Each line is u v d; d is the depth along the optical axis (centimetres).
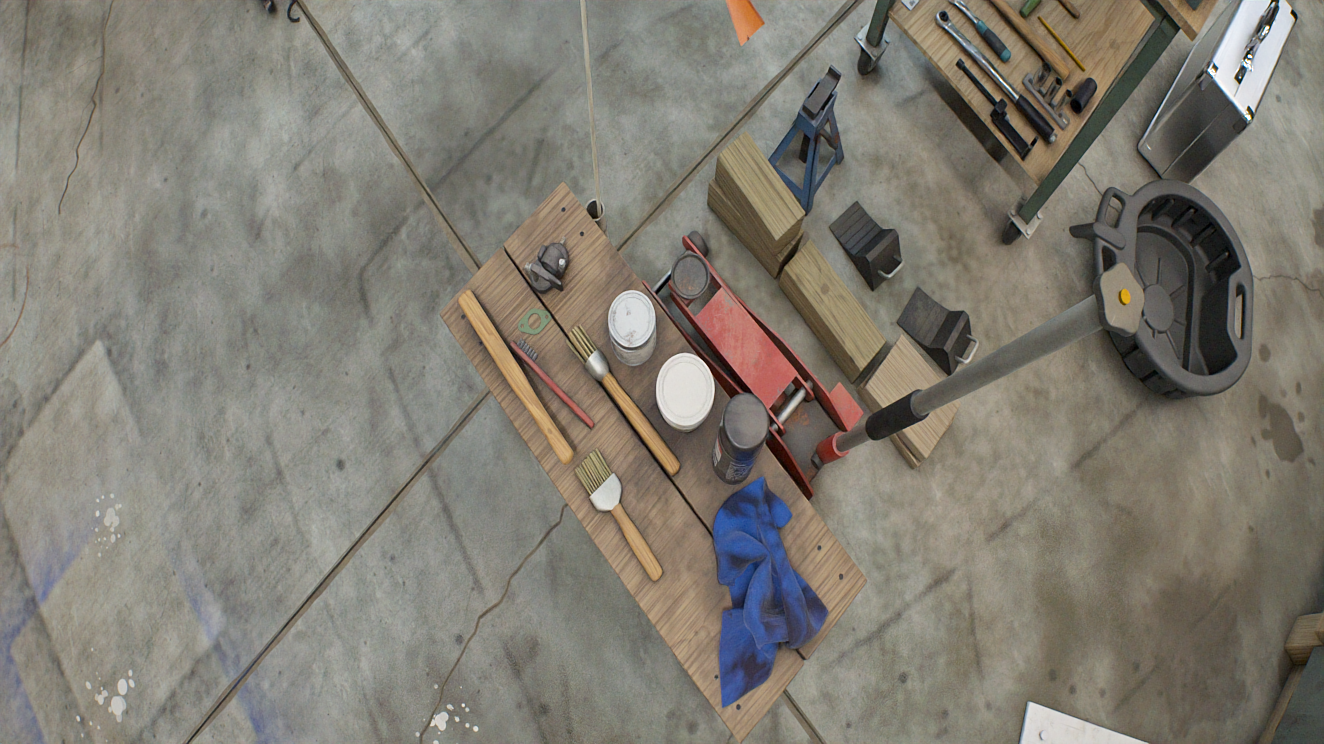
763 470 115.1
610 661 156.5
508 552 161.7
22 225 181.5
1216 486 163.8
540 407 113.1
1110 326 60.0
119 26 196.6
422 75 189.2
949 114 186.4
